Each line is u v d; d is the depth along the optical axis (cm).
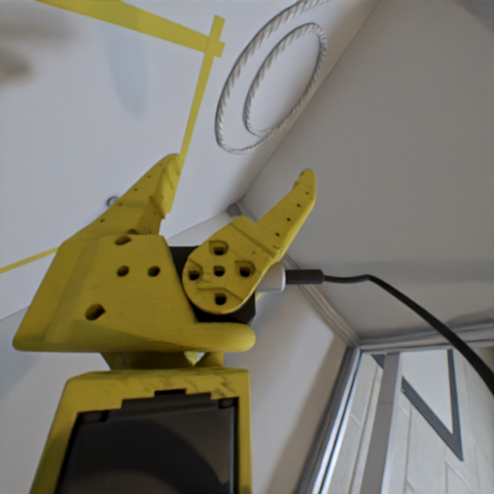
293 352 47.8
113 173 21.3
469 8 23.3
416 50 27.6
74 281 5.4
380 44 29.5
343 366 52.3
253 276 5.1
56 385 27.5
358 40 30.8
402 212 37.3
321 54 27.9
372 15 28.7
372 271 45.9
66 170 17.5
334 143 39.5
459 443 76.1
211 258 5.3
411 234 37.9
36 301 5.3
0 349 26.6
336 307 57.2
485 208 30.1
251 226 6.3
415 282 41.1
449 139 29.4
